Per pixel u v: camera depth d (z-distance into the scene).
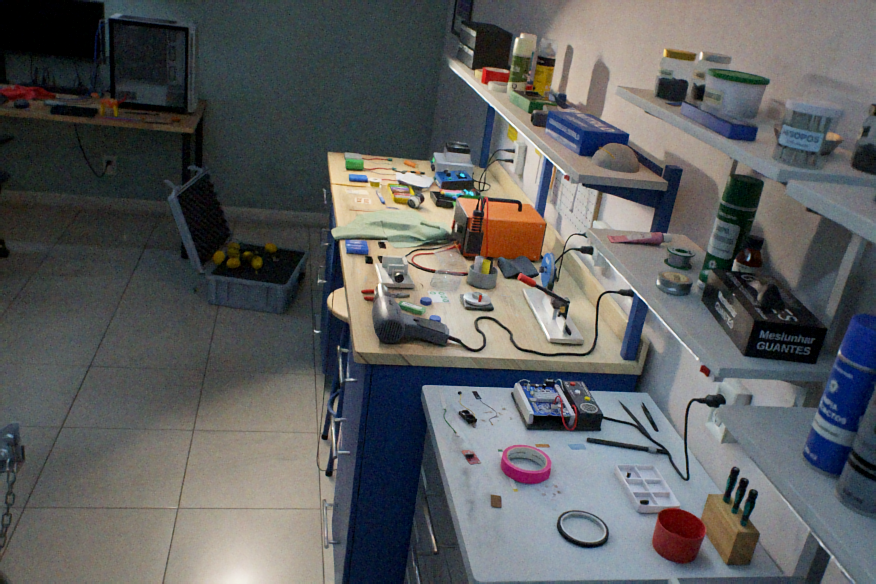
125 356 3.481
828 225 1.395
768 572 1.426
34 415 3.008
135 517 2.585
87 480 2.716
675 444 1.775
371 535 2.092
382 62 4.950
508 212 2.545
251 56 4.814
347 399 2.280
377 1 4.804
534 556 1.383
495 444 1.680
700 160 1.834
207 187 4.239
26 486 2.649
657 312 1.424
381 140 5.142
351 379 2.045
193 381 3.371
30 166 4.864
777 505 1.489
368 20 4.839
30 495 2.615
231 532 2.581
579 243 2.538
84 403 3.123
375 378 1.908
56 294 3.923
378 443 1.982
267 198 5.174
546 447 1.695
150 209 5.071
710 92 1.486
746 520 1.417
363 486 2.027
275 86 4.905
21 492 2.620
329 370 3.416
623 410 1.881
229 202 5.145
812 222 1.437
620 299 2.215
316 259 4.780
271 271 4.134
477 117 3.974
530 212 2.577
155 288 4.131
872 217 0.916
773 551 1.493
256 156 5.056
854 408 0.994
